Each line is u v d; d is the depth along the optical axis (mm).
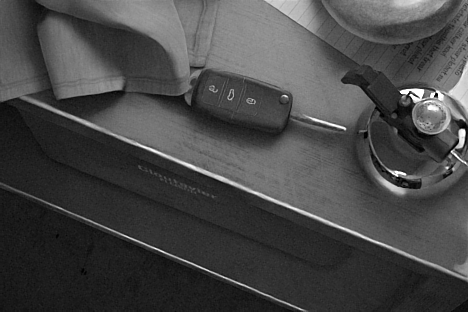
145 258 1732
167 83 843
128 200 1547
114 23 827
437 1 829
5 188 1568
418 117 768
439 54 857
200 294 1720
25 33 855
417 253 825
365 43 859
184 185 1375
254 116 832
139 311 1714
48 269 1727
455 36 860
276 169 838
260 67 855
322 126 839
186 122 846
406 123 797
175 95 839
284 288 1522
